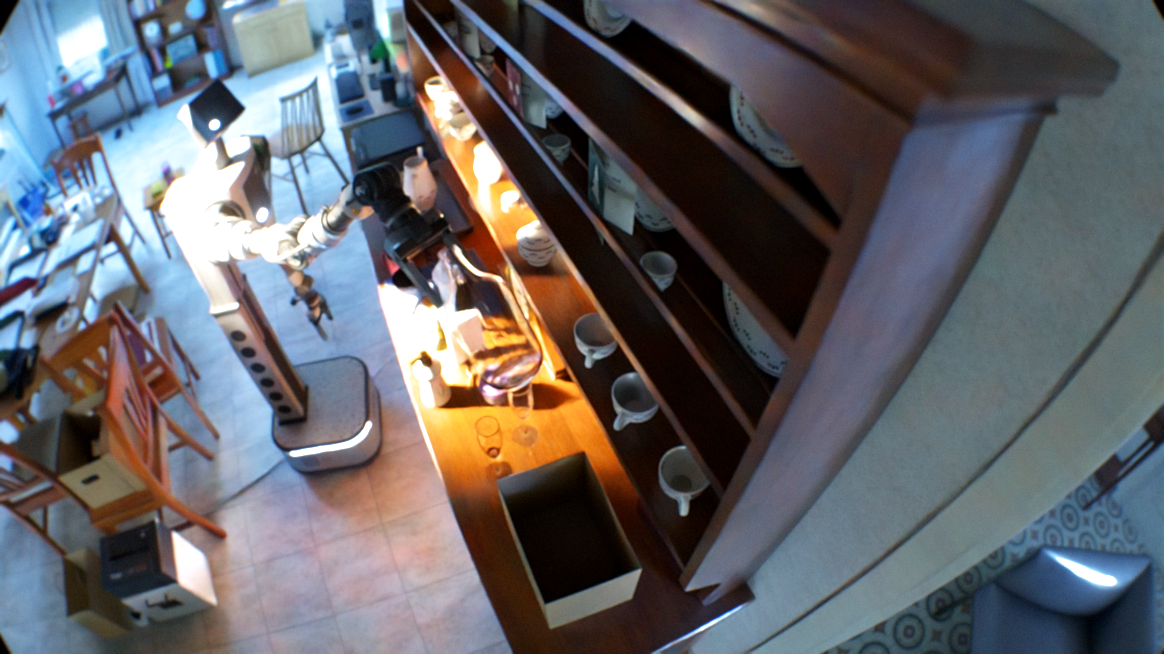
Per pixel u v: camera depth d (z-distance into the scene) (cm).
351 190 98.5
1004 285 43.5
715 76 69.6
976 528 52.4
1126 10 21.4
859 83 26.5
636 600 111.4
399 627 184.4
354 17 327.7
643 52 77.1
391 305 164.1
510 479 108.0
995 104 26.5
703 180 55.3
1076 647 120.6
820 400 47.0
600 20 81.1
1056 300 38.0
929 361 55.8
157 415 185.8
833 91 29.1
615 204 88.3
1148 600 106.3
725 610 109.4
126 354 155.3
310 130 306.7
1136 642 100.2
